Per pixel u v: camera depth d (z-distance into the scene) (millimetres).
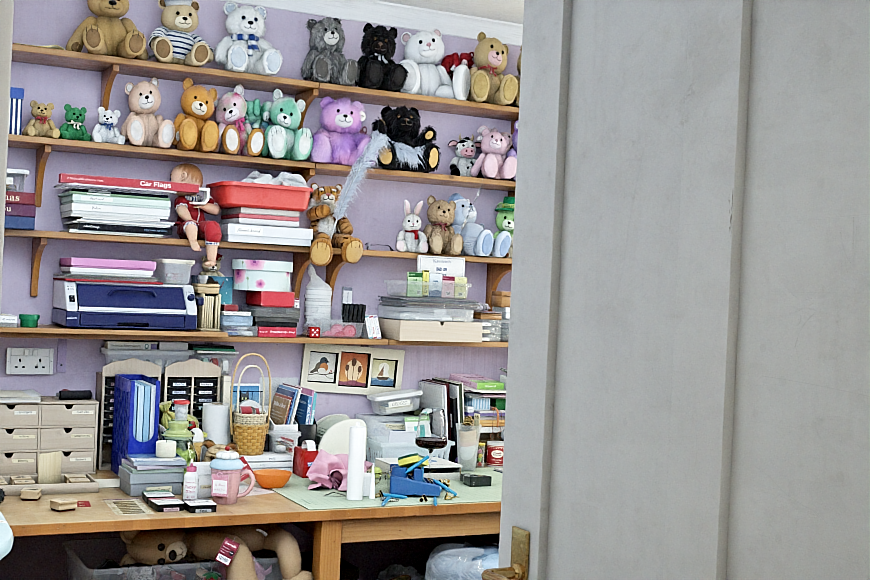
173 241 3914
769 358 1223
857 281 1121
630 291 1443
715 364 1277
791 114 1208
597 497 1489
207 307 3981
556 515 1571
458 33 4608
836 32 1157
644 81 1433
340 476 3759
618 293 1465
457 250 4313
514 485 1643
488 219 4696
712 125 1297
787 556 1189
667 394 1371
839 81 1151
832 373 1145
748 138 1264
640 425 1415
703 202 1305
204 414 3992
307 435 4136
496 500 3668
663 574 1344
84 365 4010
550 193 1588
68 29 3959
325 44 4171
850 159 1135
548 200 1592
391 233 4509
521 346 1641
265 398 4278
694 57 1329
